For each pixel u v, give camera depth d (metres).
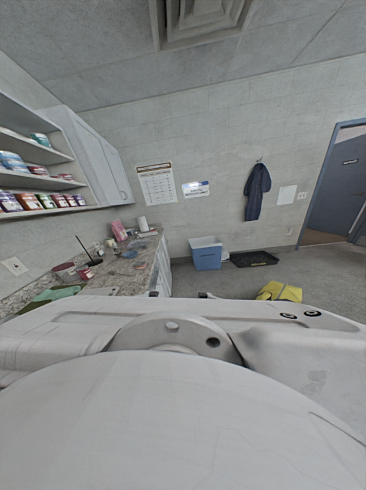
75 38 0.858
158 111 1.489
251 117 1.510
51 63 0.978
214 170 1.788
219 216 2.124
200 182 1.864
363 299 1.320
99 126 1.560
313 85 1.379
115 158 1.571
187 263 2.540
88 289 0.739
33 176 0.652
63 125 0.906
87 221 1.363
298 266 1.972
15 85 0.909
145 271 0.874
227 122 1.534
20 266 0.729
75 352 0.056
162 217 2.139
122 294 0.680
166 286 1.605
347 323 0.068
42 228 0.897
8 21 0.744
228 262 2.364
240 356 0.059
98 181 1.088
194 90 1.403
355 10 0.927
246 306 0.102
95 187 1.110
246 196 1.961
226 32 0.944
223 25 0.889
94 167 1.052
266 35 1.001
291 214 2.099
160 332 0.061
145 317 0.064
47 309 0.094
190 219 2.154
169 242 2.383
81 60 0.987
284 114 1.496
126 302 0.109
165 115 1.506
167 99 1.440
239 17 0.891
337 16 0.947
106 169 1.276
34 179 0.685
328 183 2.790
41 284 0.802
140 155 1.706
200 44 0.995
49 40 0.849
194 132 1.583
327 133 1.580
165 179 1.848
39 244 0.857
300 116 1.503
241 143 1.635
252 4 0.815
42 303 0.700
